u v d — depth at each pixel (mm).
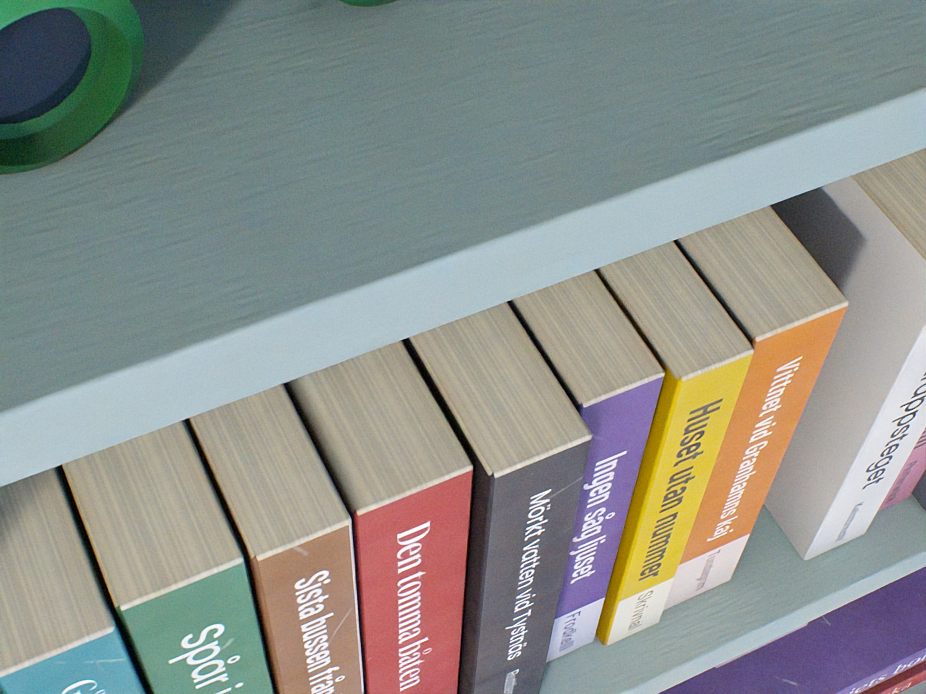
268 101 261
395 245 241
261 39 272
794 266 389
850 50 276
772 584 525
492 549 376
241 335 230
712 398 381
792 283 385
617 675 501
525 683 477
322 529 331
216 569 324
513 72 269
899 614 750
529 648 452
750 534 538
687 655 507
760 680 725
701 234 395
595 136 259
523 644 446
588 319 374
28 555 325
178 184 248
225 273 236
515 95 265
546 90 266
